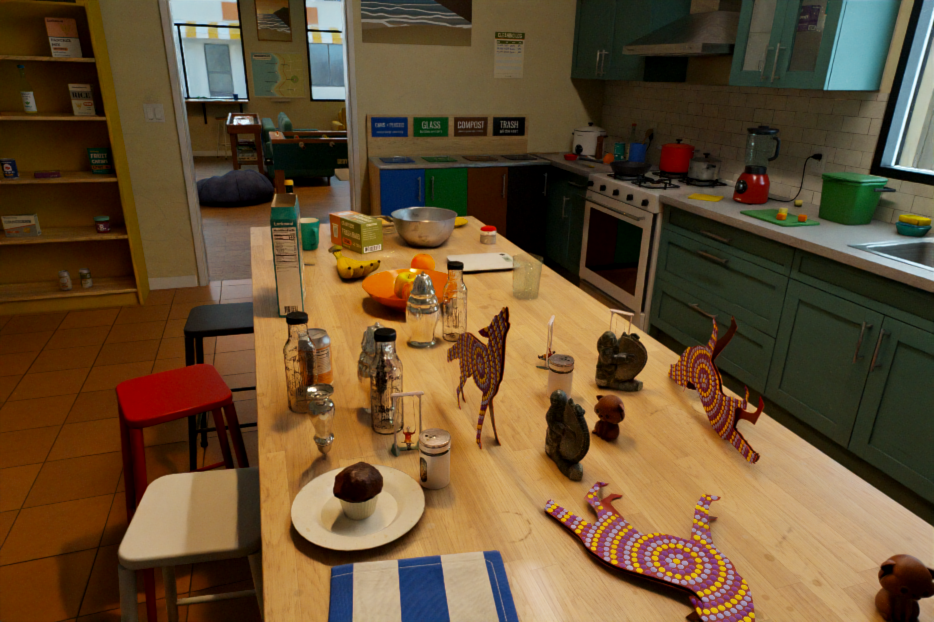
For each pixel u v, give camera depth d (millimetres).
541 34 4755
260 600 1282
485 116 4809
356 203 4737
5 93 3826
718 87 3845
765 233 2751
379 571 817
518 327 1628
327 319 1649
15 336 3695
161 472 2513
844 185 2797
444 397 1274
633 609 786
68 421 2850
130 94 4048
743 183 3203
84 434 2755
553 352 1409
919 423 2230
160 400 1753
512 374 1377
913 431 2253
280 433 1138
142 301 4188
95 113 3850
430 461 977
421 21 4445
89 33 3853
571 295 1868
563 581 825
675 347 3611
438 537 896
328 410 1021
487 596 784
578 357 1467
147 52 3999
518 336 1573
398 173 4305
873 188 2773
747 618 746
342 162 6256
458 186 4474
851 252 2392
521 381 1347
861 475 2537
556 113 5011
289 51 10654
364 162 4664
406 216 2422
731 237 3018
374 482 901
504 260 2129
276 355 1439
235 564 2064
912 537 923
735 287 3024
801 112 3289
